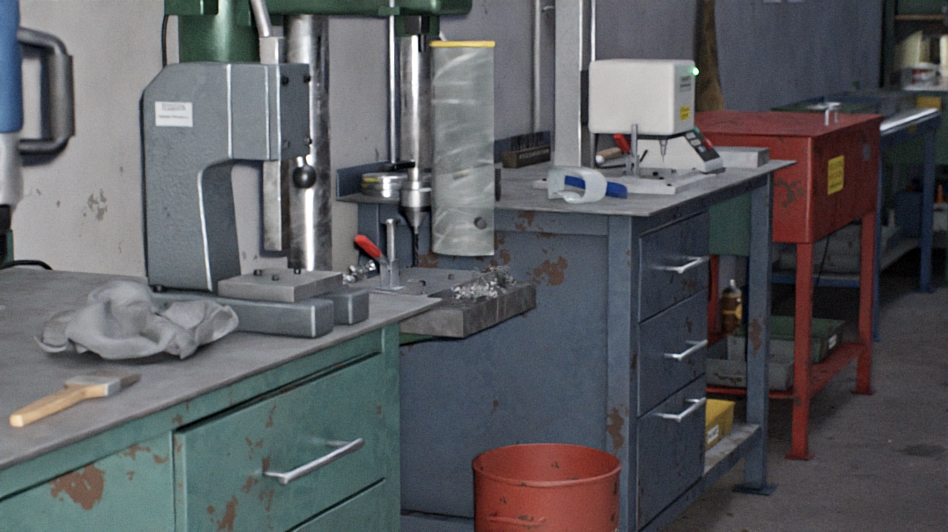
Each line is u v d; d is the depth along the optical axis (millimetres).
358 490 2322
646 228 3582
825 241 7239
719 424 4367
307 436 2182
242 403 2451
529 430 3684
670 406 3781
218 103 2182
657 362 3675
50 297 2441
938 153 7851
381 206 3703
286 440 2134
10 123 1677
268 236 2211
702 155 4122
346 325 2225
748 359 4570
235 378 1927
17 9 1679
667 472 3789
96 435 1788
